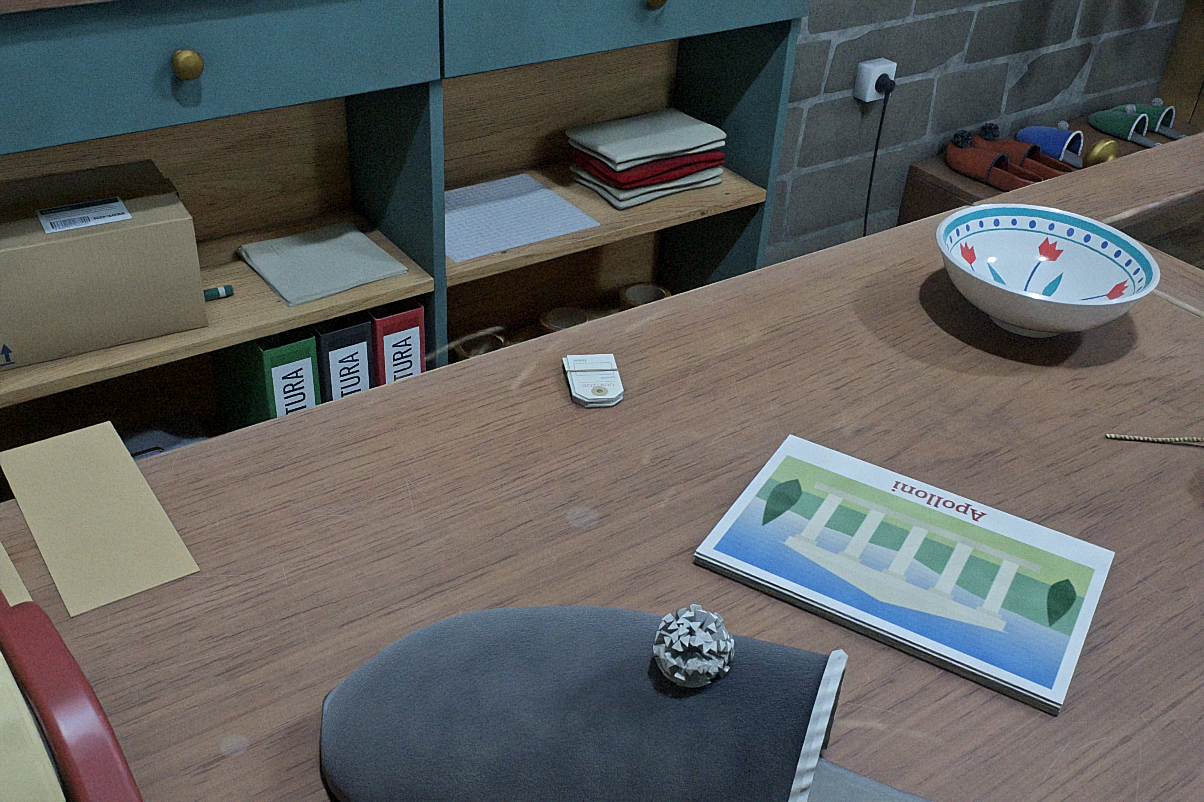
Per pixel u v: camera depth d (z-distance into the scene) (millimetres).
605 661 376
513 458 553
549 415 583
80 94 1295
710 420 586
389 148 1718
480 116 1956
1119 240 686
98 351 1516
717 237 2188
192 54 1314
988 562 500
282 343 1775
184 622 456
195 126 1688
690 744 351
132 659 439
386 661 405
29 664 318
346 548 496
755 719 349
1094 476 565
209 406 1929
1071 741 431
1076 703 446
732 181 2062
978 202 820
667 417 587
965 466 566
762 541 503
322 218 1860
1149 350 666
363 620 462
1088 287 689
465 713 374
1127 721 440
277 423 565
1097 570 499
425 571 487
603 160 1942
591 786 355
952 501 533
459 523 513
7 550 484
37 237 1422
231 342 1577
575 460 554
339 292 1672
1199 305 713
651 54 2099
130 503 511
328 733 395
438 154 1620
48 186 1537
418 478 537
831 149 2508
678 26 1728
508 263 1786
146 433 1772
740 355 638
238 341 1583
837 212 2622
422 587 479
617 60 2062
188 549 490
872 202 2677
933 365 640
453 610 469
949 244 685
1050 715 441
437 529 509
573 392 592
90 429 553
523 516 519
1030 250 712
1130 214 821
